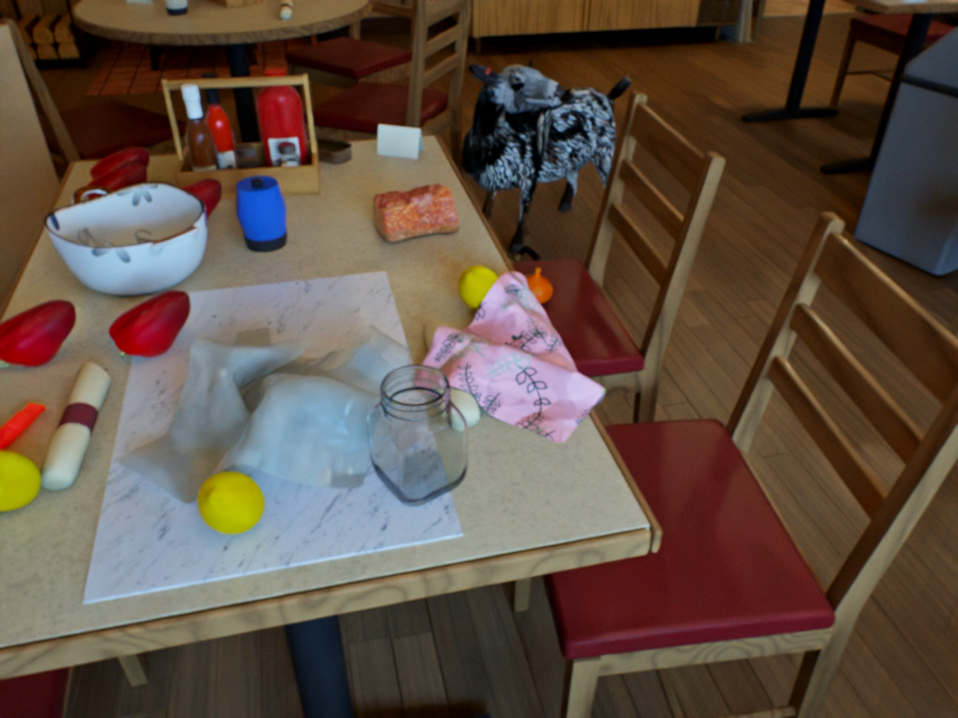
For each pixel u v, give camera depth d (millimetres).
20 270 1221
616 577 1118
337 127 2743
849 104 4399
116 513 807
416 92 2578
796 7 6490
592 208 3237
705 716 1441
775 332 1284
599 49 5316
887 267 2851
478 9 4894
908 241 2824
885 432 1035
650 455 1325
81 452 861
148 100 4320
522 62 5031
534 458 885
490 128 2640
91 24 2539
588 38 5560
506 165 2713
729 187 3429
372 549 772
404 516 808
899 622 1612
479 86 4600
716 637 1069
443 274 1226
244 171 1419
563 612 1074
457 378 949
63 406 951
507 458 885
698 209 1416
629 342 1612
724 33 5683
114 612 712
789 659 1539
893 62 5130
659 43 5468
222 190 1432
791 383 1248
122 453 881
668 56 5189
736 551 1159
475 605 1635
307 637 1073
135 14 2660
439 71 2706
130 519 801
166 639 712
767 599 1090
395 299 1163
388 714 1438
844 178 3526
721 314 2576
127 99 4330
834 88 4334
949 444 928
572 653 1044
